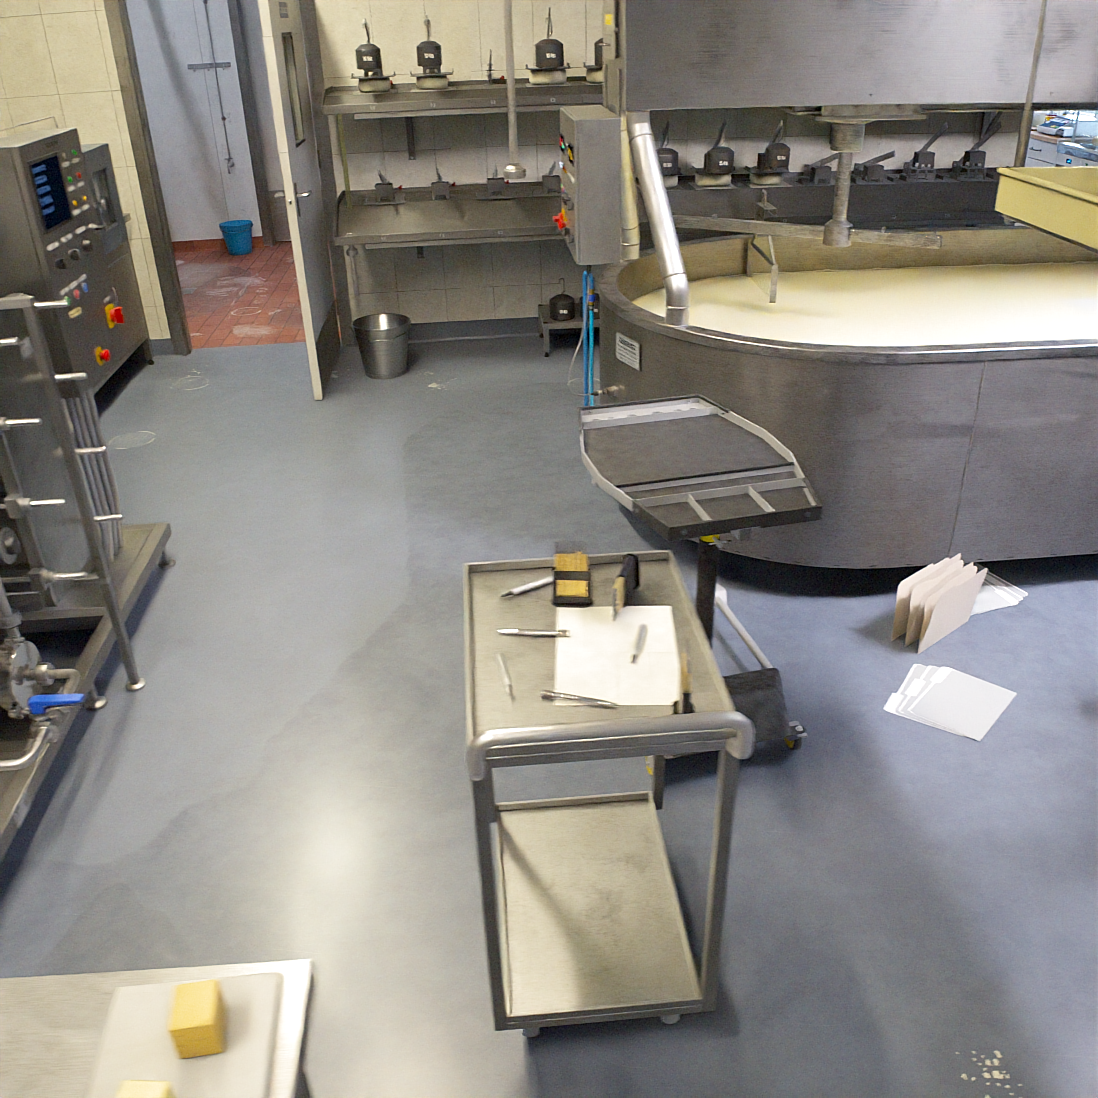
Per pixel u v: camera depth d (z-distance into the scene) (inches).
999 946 81.97
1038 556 127.99
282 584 138.75
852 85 120.25
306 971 42.75
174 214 335.85
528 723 61.10
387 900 88.75
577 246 127.75
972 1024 75.67
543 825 88.41
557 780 102.08
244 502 162.51
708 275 170.55
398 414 195.59
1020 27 118.20
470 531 151.07
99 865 93.09
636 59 116.97
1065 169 77.60
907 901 86.66
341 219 204.83
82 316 116.27
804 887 88.56
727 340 118.51
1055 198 70.40
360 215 205.53
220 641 126.52
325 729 110.39
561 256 230.43
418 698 114.93
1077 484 123.07
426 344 235.92
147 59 311.46
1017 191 75.39
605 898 80.89
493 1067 74.11
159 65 312.66
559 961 75.58
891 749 104.51
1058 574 134.79
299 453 179.88
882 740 105.84
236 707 114.32
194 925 86.64
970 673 115.73
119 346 128.15
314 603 134.04
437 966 82.36
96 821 98.33
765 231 143.26
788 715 110.13
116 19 198.23
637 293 159.84
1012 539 126.34
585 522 152.55
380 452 179.07
